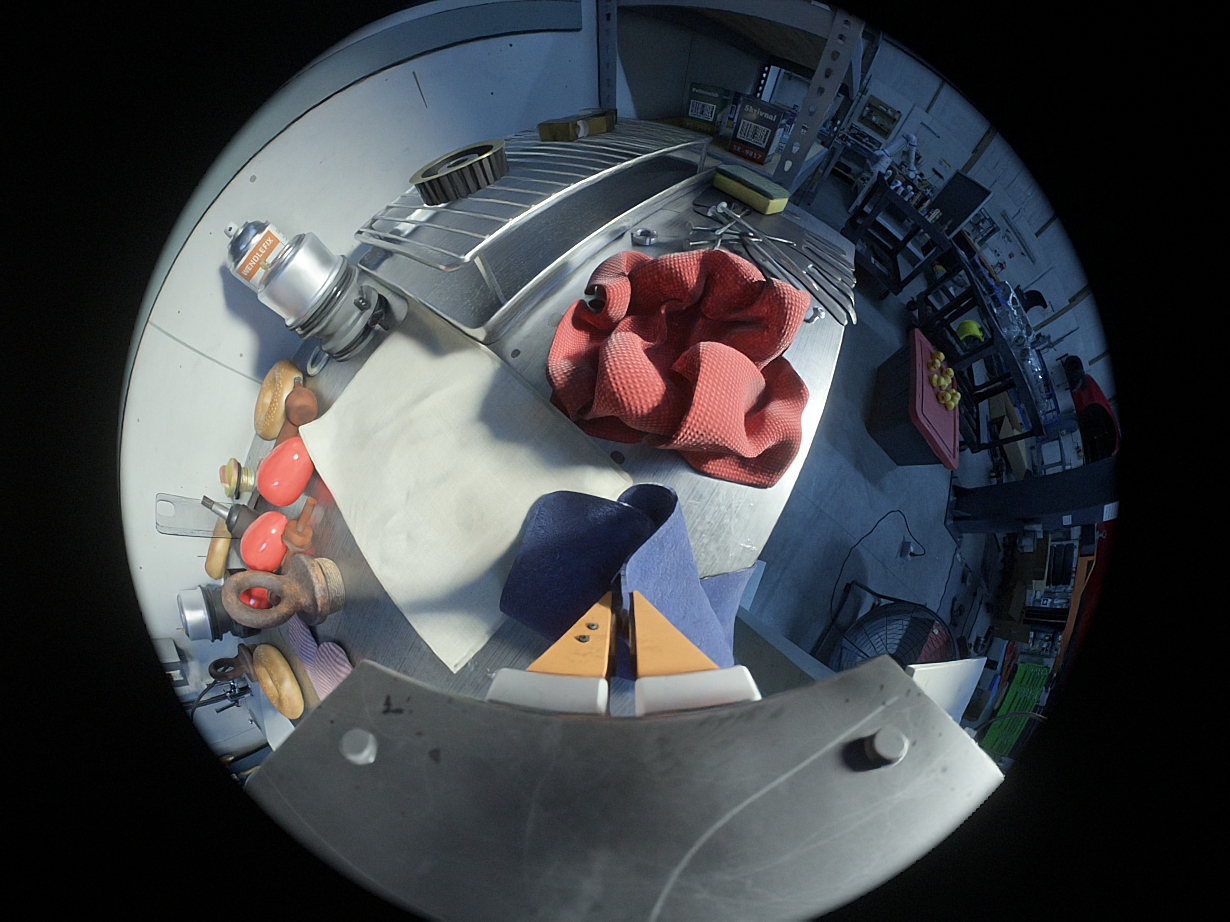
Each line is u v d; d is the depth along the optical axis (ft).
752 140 0.789
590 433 0.516
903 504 3.410
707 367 0.376
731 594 0.448
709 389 0.376
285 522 0.412
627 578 0.306
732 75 0.894
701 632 0.357
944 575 3.045
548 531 0.454
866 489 3.468
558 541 0.438
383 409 0.528
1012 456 3.251
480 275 0.607
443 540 0.469
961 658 0.890
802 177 1.100
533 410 0.516
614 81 0.610
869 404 3.814
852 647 2.630
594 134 0.546
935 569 3.095
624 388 0.379
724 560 0.475
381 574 0.444
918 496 3.442
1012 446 3.221
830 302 0.628
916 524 3.322
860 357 4.044
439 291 0.598
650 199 0.609
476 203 0.717
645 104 0.967
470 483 0.495
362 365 0.563
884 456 3.601
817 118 0.399
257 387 0.471
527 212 0.418
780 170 0.791
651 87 0.823
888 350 4.162
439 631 0.426
